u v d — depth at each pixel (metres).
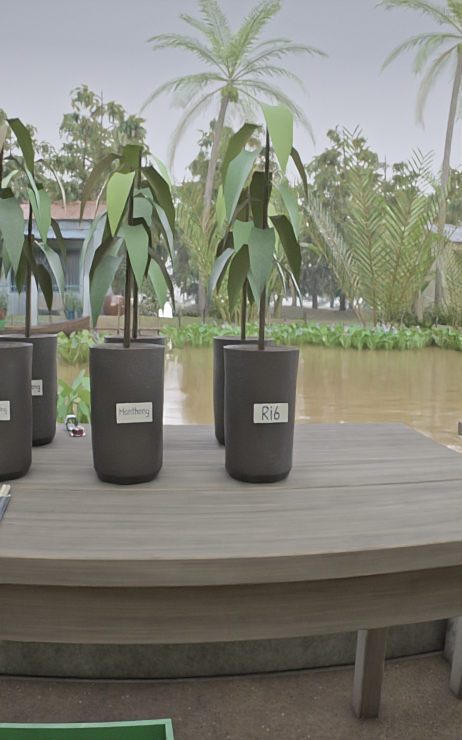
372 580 0.648
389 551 0.596
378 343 13.063
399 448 1.011
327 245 31.634
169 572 0.560
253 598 0.627
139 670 1.334
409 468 0.886
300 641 1.392
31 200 0.896
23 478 0.770
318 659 1.406
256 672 1.384
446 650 1.424
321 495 0.760
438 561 0.608
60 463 0.854
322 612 0.642
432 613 0.667
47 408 0.951
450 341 14.420
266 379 0.779
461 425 1.256
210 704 1.261
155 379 0.776
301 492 0.771
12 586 0.583
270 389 0.782
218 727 1.181
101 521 0.641
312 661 1.404
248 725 1.192
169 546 0.585
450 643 1.405
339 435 1.112
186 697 1.282
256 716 1.223
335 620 0.646
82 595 0.596
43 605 0.590
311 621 0.641
